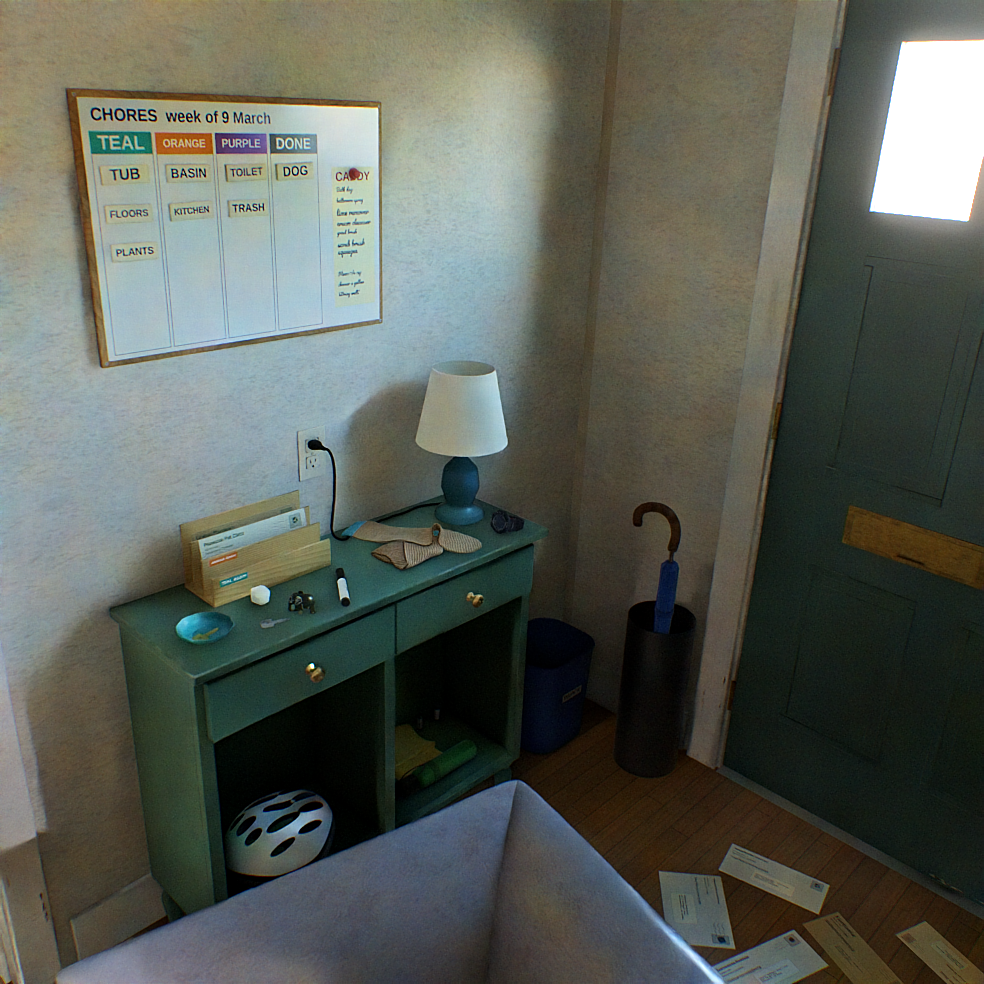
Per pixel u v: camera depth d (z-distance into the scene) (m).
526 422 2.492
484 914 1.314
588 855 1.304
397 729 2.404
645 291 2.389
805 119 1.976
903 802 2.243
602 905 1.233
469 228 2.135
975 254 1.833
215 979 1.148
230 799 2.086
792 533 2.271
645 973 1.146
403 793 2.192
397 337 2.075
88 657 1.757
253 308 1.775
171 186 1.590
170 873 1.908
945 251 1.870
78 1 1.416
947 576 2.028
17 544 1.595
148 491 1.745
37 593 1.647
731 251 2.193
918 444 2.000
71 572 1.681
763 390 2.203
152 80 1.529
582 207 2.397
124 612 1.721
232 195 1.676
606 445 2.608
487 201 2.150
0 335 1.476
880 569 2.136
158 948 1.142
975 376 1.889
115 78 1.487
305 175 1.763
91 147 1.478
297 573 1.871
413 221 2.011
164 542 1.802
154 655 1.673
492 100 2.071
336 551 1.989
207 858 1.740
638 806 2.456
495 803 1.403
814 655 2.309
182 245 1.635
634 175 2.326
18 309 1.484
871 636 2.189
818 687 2.324
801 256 2.077
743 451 2.282
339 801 2.202
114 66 1.480
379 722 1.992
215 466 1.834
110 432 1.656
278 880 1.243
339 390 2.001
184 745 1.680
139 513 1.745
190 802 1.729
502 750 2.401
